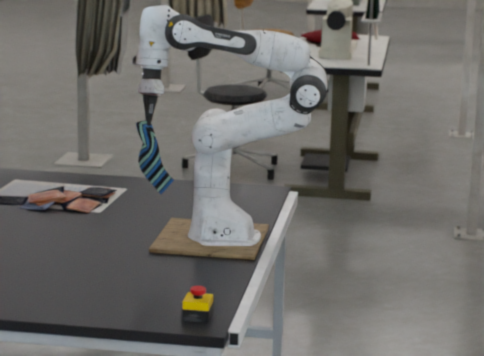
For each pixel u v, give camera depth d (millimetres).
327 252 6008
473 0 8260
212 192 3654
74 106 9154
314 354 4801
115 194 4207
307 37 7368
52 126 8500
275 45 3490
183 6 8755
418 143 8273
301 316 5184
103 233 3787
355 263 5859
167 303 3226
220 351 3034
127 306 3199
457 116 9137
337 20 6776
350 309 5276
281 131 3596
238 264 3538
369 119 8965
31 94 9543
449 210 6757
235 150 7435
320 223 6466
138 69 10703
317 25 13590
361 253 6006
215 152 3563
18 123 8563
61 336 3090
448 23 13985
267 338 4476
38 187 4269
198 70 7412
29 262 3513
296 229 6355
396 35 13004
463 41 12704
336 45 6869
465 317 5220
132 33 12694
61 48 11672
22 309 3163
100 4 6138
